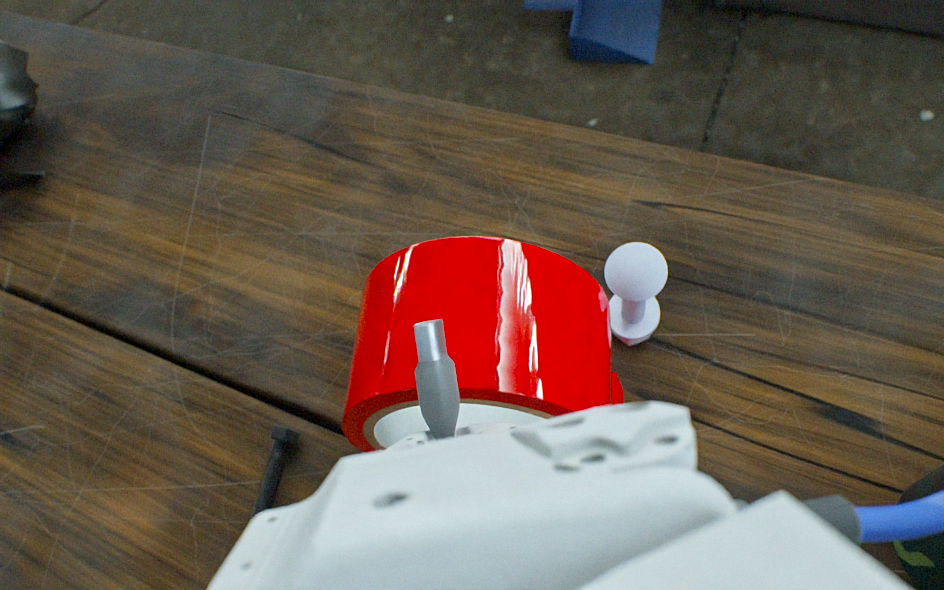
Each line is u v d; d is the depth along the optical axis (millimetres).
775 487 248
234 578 76
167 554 290
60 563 299
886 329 263
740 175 305
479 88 1465
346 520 66
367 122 369
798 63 1311
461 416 270
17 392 345
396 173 350
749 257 288
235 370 321
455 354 186
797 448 252
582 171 325
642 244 248
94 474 315
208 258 354
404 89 1513
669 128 1314
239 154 380
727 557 54
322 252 339
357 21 1642
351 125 371
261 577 74
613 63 1413
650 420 79
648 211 308
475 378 182
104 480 312
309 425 302
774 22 1365
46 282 372
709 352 275
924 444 243
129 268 363
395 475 76
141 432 319
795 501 245
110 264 367
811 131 1243
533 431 84
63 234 385
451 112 359
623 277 241
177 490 302
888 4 1307
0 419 340
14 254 386
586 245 308
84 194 394
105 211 385
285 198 359
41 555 303
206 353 329
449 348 187
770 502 58
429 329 146
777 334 272
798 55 1319
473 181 337
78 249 377
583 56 1428
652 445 76
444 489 70
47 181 406
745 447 256
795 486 247
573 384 193
